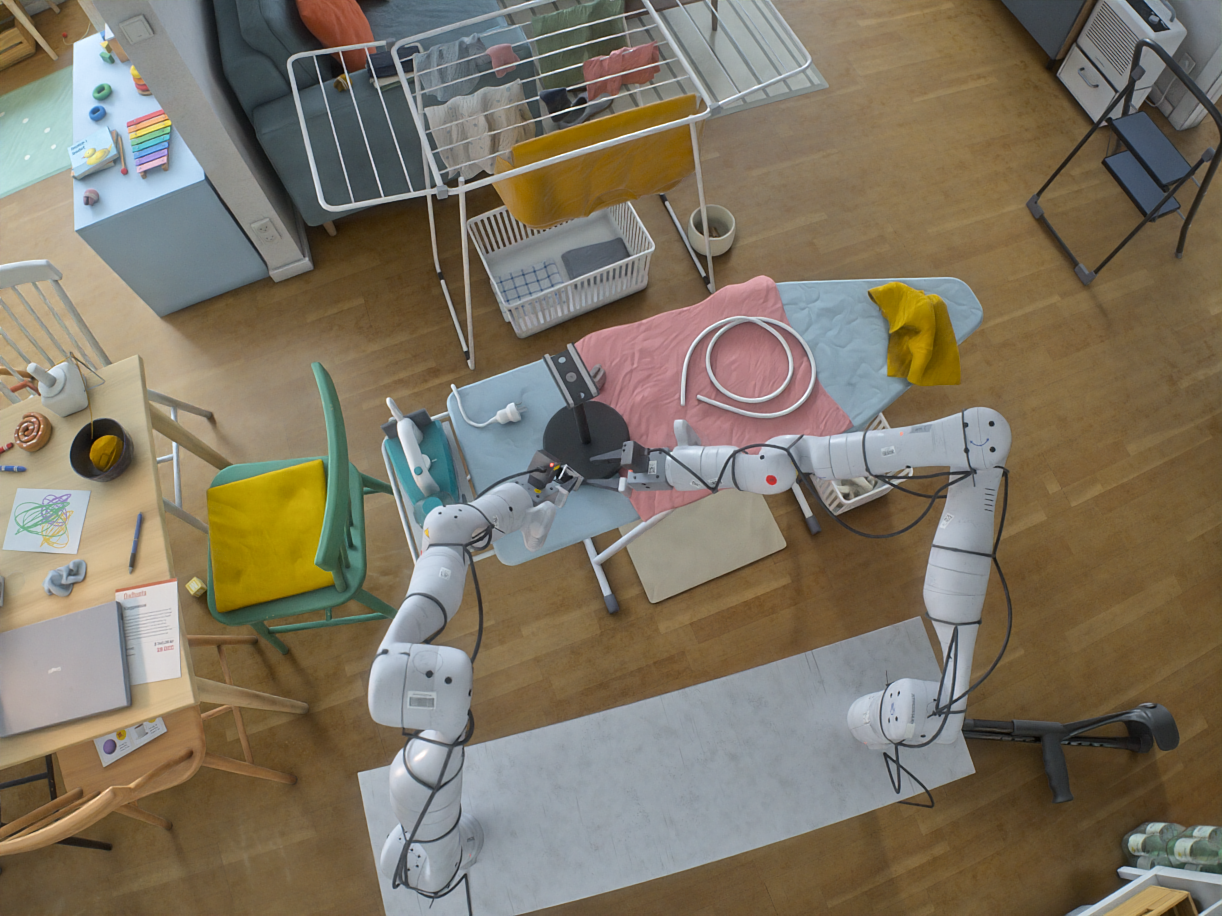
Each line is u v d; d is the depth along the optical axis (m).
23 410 1.737
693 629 2.257
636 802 1.381
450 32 2.570
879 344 1.594
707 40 3.114
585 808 1.379
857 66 3.060
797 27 3.147
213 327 2.663
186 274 2.559
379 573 2.334
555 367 1.255
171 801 2.089
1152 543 2.310
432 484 1.417
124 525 1.627
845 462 1.192
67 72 3.198
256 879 2.013
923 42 3.116
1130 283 2.665
